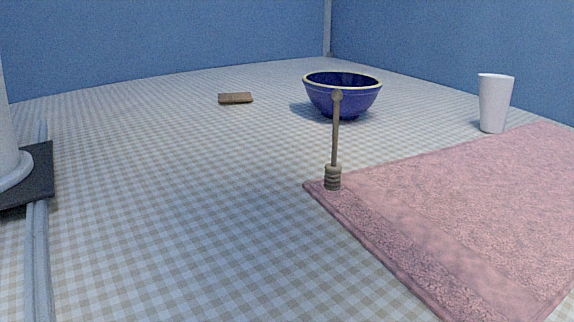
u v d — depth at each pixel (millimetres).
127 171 447
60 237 312
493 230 325
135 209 367
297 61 1201
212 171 453
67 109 707
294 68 1084
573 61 625
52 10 765
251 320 241
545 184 410
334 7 1242
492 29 782
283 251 313
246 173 449
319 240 328
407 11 988
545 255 282
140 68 957
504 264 278
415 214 358
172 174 443
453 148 520
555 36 647
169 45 991
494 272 270
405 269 282
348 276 283
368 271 288
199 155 496
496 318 224
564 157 492
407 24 999
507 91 553
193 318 239
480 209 362
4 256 275
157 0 921
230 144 534
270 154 503
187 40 1015
